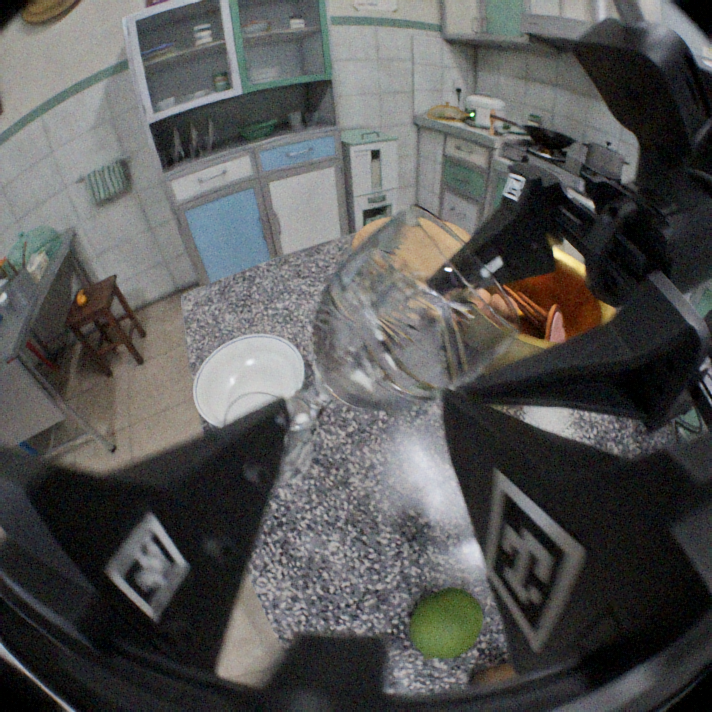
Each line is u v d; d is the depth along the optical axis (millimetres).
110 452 1245
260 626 800
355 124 1774
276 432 88
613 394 101
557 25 715
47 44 497
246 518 68
